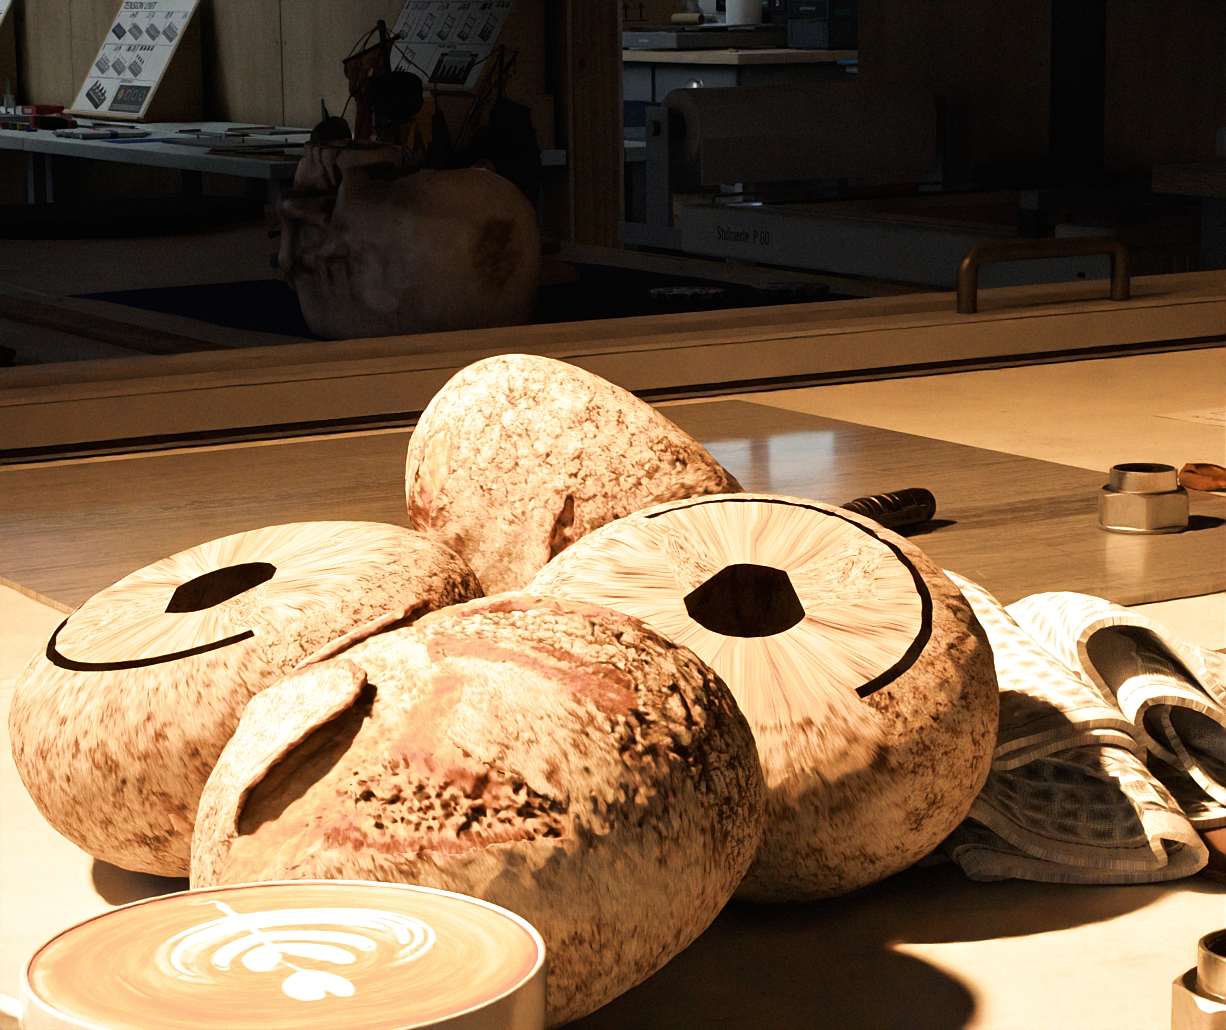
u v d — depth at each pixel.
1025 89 4.508
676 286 2.342
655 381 1.709
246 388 1.578
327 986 0.554
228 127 6.646
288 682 0.702
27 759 0.786
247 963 0.568
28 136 6.363
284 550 0.831
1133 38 4.295
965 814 0.784
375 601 0.782
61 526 1.326
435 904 0.603
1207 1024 0.658
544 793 0.654
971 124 4.625
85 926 0.591
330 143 2.061
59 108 7.362
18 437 1.517
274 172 5.341
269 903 0.605
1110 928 0.764
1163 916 0.773
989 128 4.589
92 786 0.768
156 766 0.759
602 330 1.726
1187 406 1.673
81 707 0.772
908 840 0.765
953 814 0.774
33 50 7.881
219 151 5.580
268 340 2.030
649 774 0.665
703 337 1.726
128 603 0.825
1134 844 0.810
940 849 0.816
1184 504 1.281
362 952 0.573
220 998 0.549
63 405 1.527
